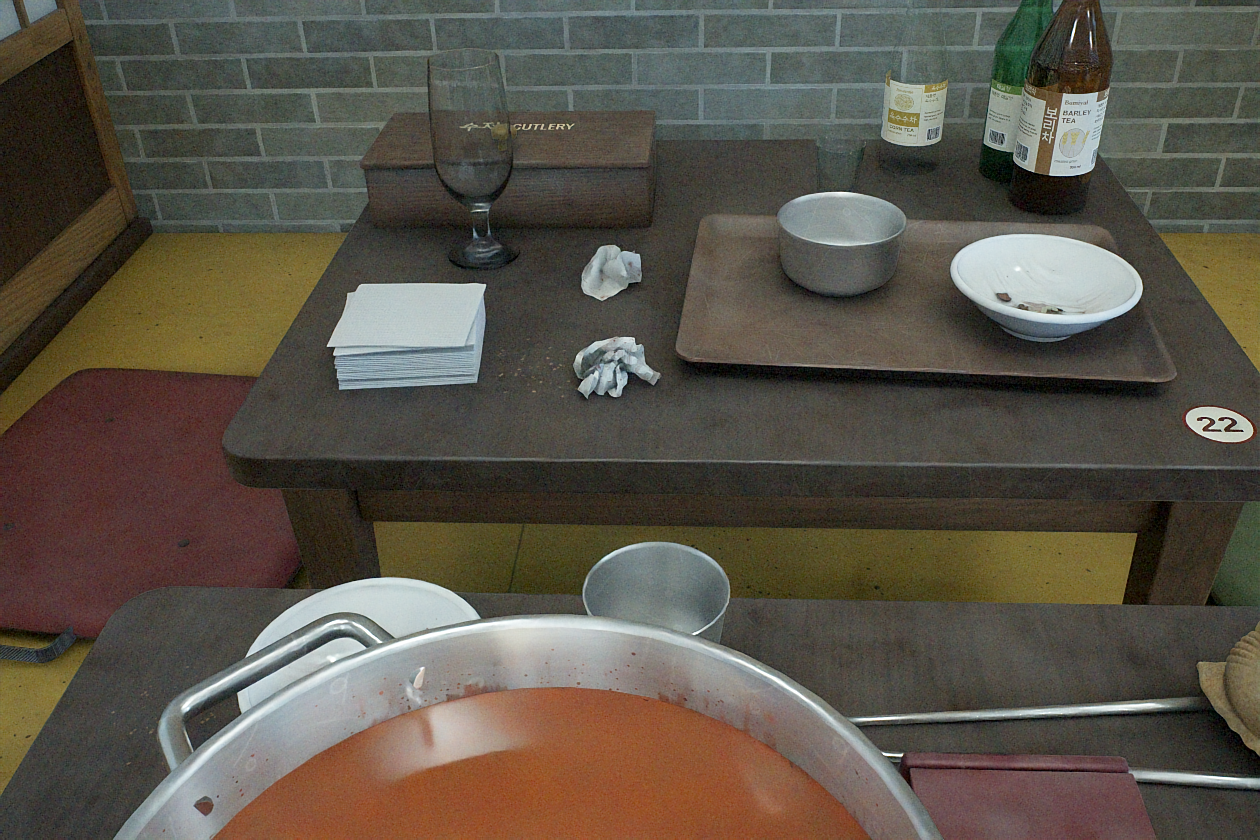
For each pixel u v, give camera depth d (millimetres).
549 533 1232
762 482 781
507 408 834
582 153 1052
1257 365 1471
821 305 941
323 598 617
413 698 417
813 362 840
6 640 1118
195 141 1841
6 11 1537
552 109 1779
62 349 1589
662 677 414
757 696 393
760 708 395
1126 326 897
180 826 361
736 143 1257
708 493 789
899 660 619
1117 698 593
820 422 808
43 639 1118
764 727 399
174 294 1717
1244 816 531
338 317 954
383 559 1204
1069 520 841
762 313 933
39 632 1105
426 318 878
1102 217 1076
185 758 377
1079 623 638
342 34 1731
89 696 613
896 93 1129
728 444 789
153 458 1299
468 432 810
